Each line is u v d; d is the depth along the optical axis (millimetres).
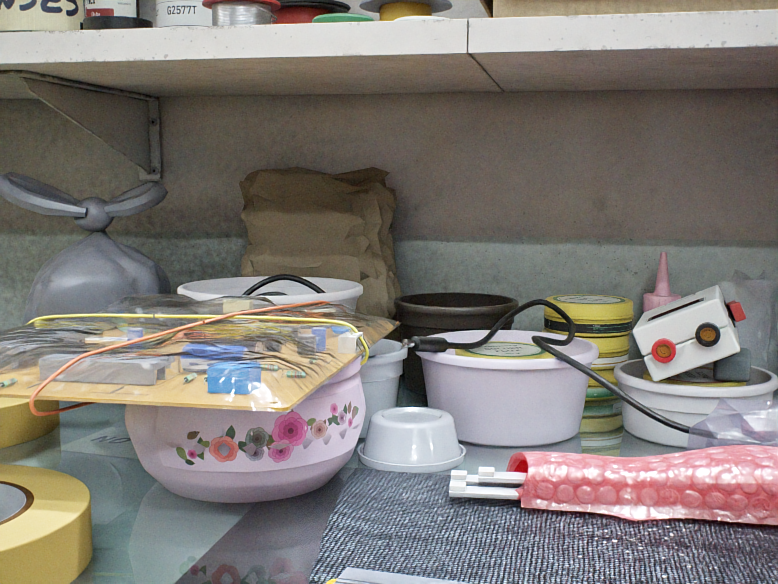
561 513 461
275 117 841
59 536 378
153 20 853
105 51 598
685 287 788
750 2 562
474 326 706
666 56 568
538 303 700
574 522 449
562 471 461
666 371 575
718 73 656
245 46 580
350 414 496
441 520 451
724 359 593
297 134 839
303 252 789
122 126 811
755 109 762
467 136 809
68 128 881
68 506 401
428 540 425
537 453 485
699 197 778
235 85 751
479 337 682
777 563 401
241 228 859
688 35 529
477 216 816
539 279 811
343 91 798
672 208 783
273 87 766
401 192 826
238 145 851
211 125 854
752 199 770
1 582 355
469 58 581
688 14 528
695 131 773
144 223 877
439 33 556
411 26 559
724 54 558
